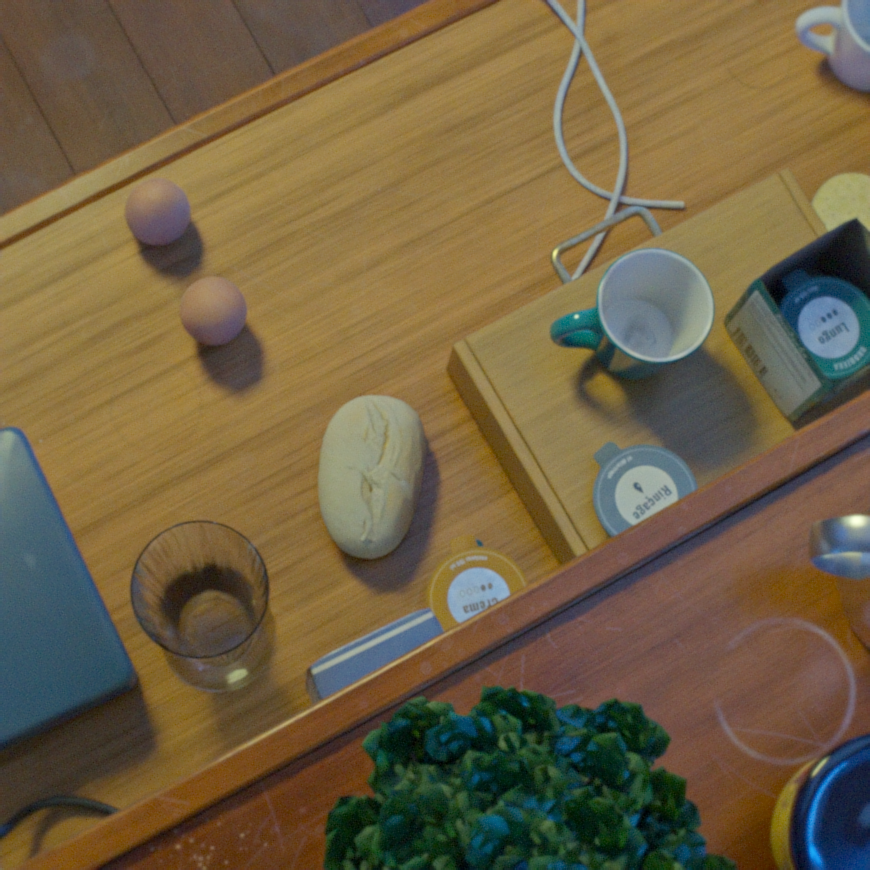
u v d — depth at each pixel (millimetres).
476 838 602
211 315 1151
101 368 1194
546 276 1232
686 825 648
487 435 1191
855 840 746
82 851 782
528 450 1142
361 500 1143
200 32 2214
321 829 799
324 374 1205
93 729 1143
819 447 849
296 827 798
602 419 1149
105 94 2186
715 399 1158
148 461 1183
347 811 637
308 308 1214
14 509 1115
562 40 1271
